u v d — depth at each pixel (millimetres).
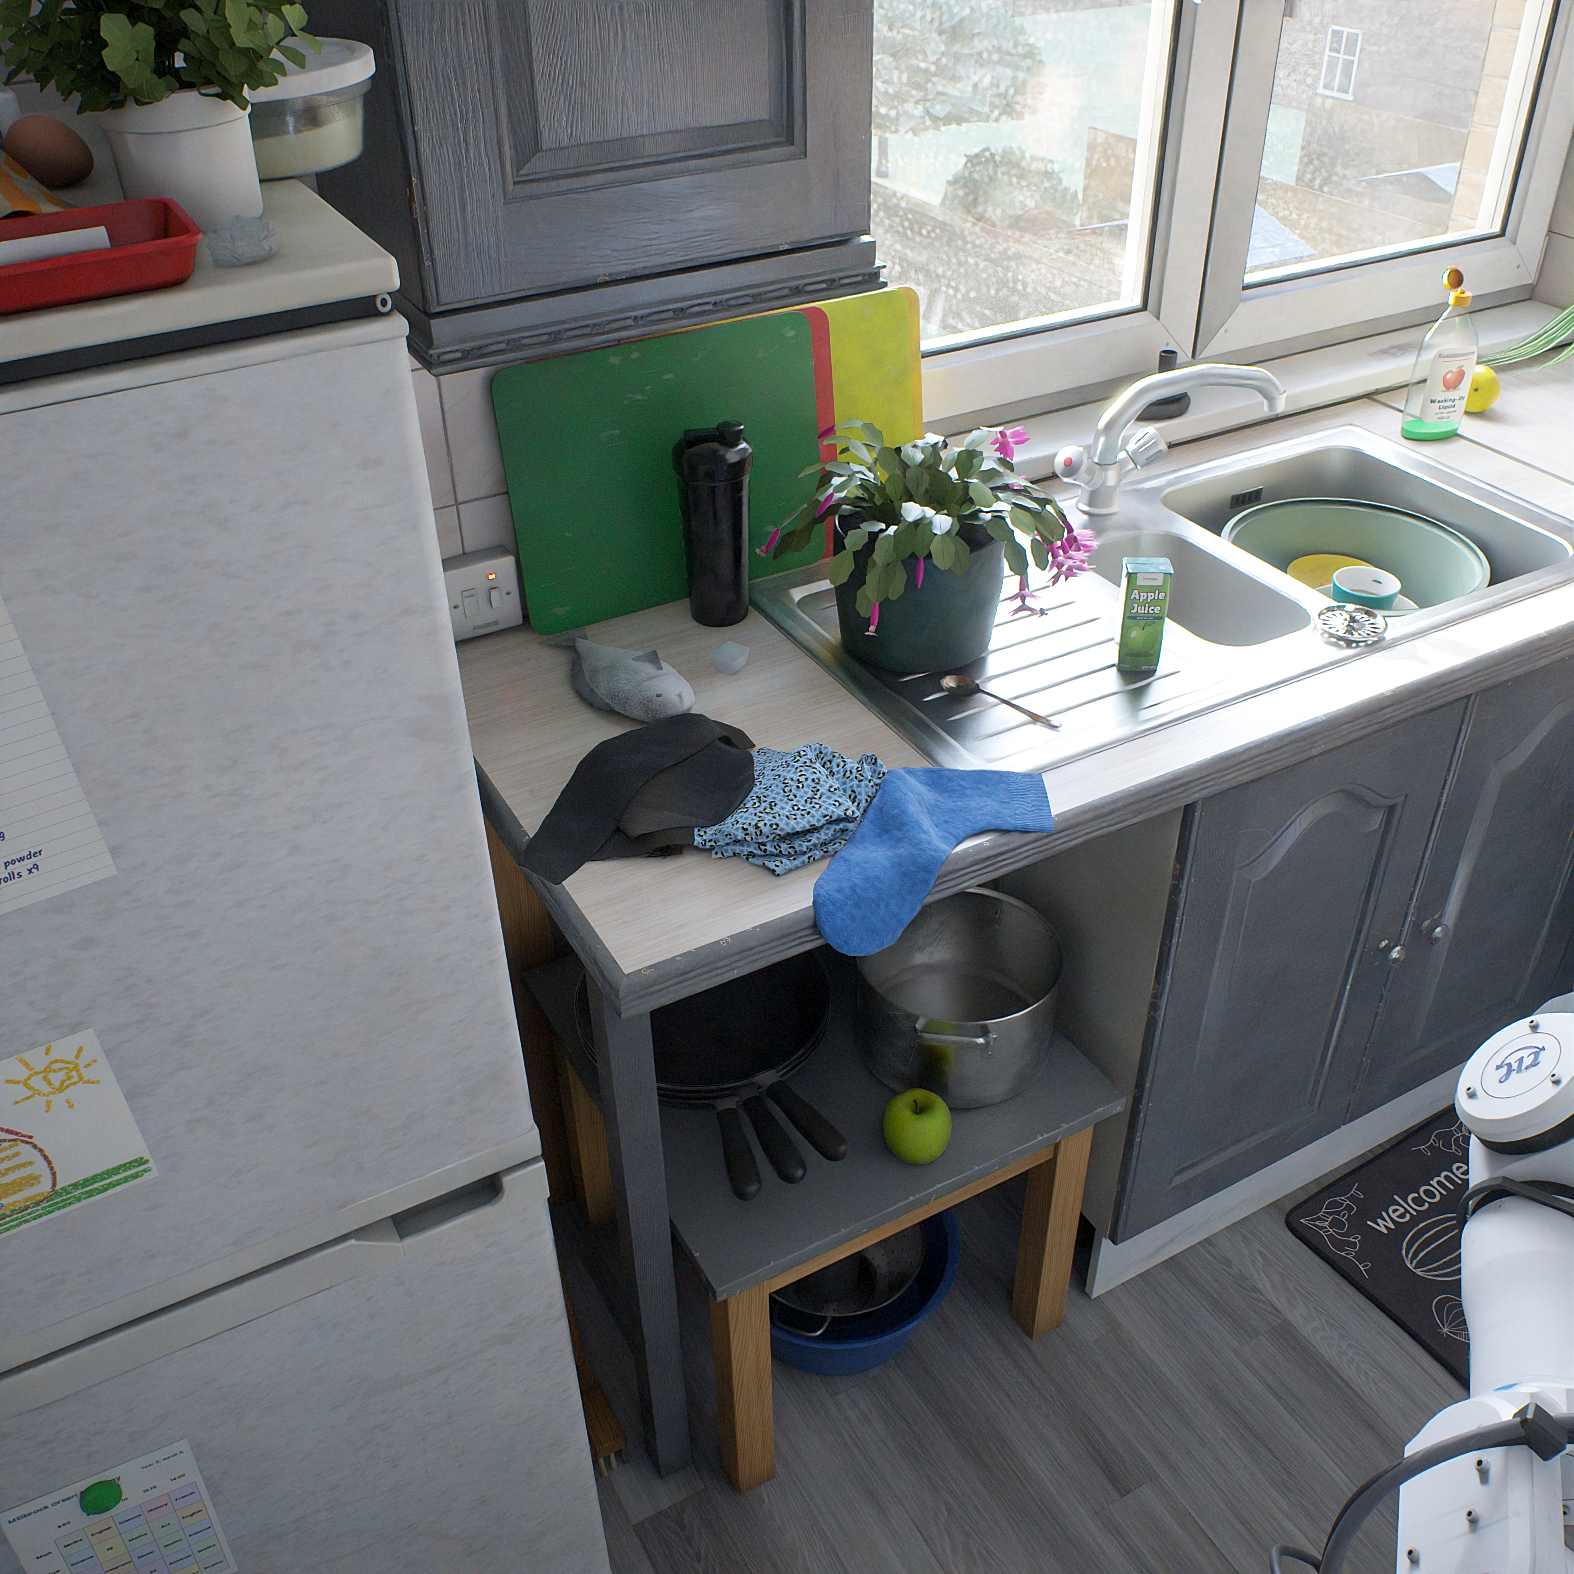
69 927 925
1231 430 2124
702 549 1631
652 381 1621
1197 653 1621
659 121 1175
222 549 852
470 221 1143
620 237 1208
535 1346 1369
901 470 1625
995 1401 1899
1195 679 1590
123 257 755
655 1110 1463
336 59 980
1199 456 2058
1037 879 1819
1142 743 1486
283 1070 1064
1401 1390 1895
